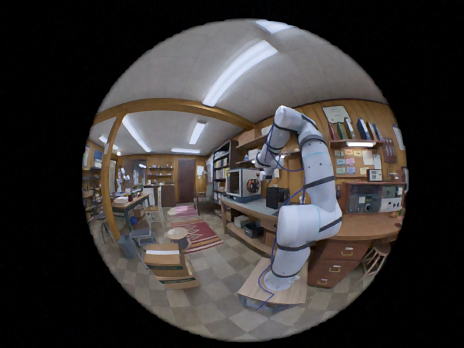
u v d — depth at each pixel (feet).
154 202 6.793
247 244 3.955
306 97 2.061
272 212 2.632
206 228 5.370
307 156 0.714
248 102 3.266
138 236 0.846
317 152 0.612
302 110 2.829
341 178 1.956
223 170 6.752
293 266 0.476
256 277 0.796
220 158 7.440
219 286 1.204
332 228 0.403
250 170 4.213
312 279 0.694
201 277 1.430
